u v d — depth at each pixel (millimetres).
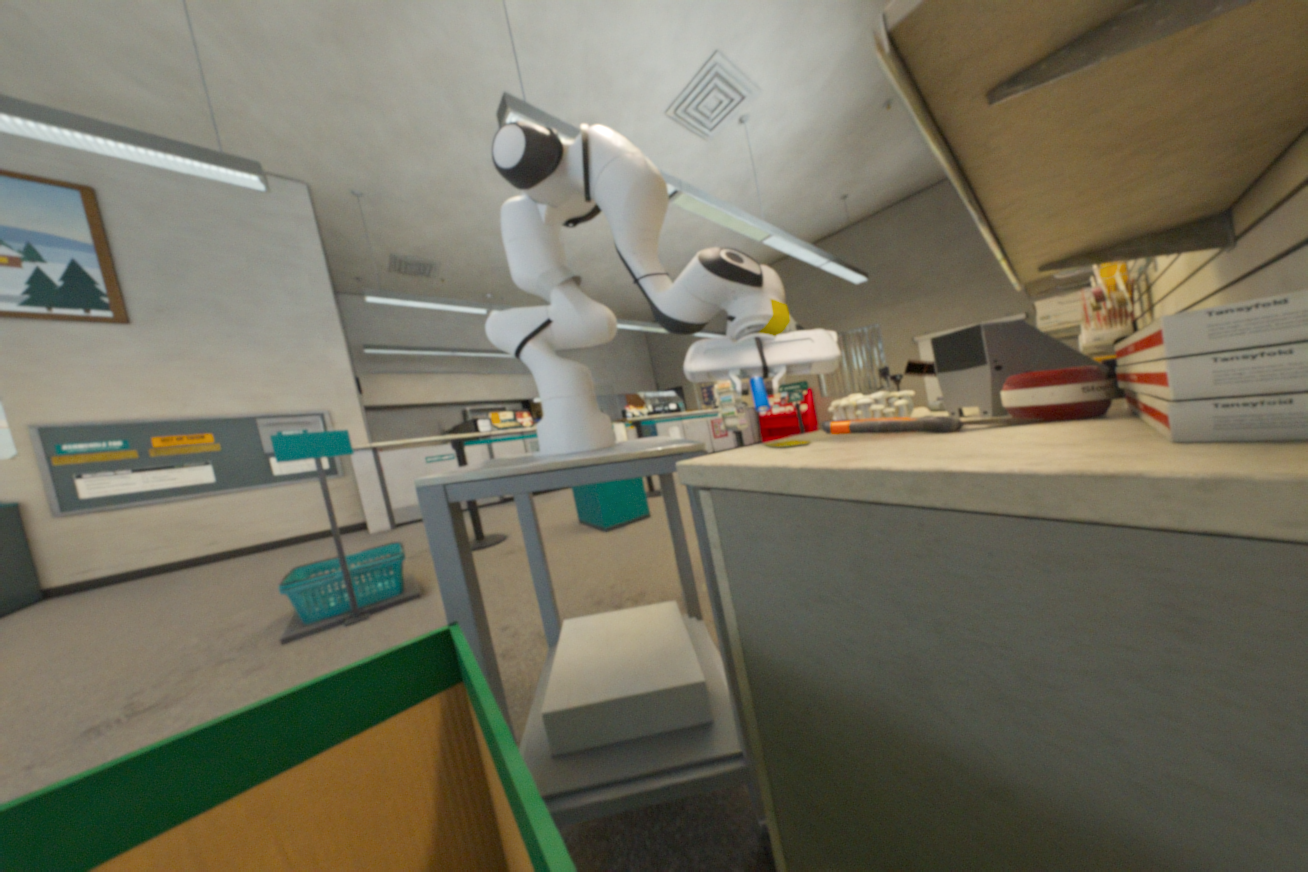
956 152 312
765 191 4321
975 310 4513
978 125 283
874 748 258
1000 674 193
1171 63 246
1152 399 230
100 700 1137
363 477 3123
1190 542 139
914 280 4933
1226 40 233
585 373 670
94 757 897
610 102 2898
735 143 3497
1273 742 133
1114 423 281
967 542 194
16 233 2375
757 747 359
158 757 216
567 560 1895
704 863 537
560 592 1520
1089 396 318
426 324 6320
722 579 353
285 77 2424
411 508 3320
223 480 2837
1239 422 173
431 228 4264
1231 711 139
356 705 274
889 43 206
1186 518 139
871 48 2708
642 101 2923
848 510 241
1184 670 146
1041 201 417
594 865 551
